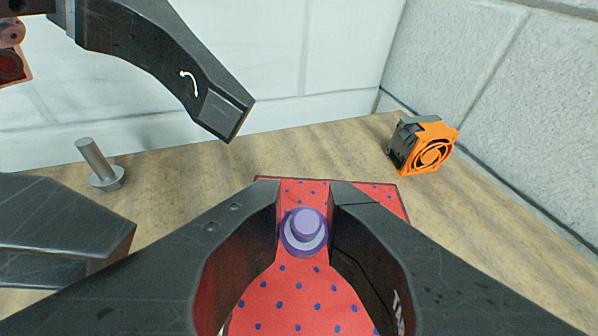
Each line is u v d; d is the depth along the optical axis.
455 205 0.315
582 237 0.292
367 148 0.387
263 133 0.395
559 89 0.283
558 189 0.303
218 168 0.330
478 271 0.053
